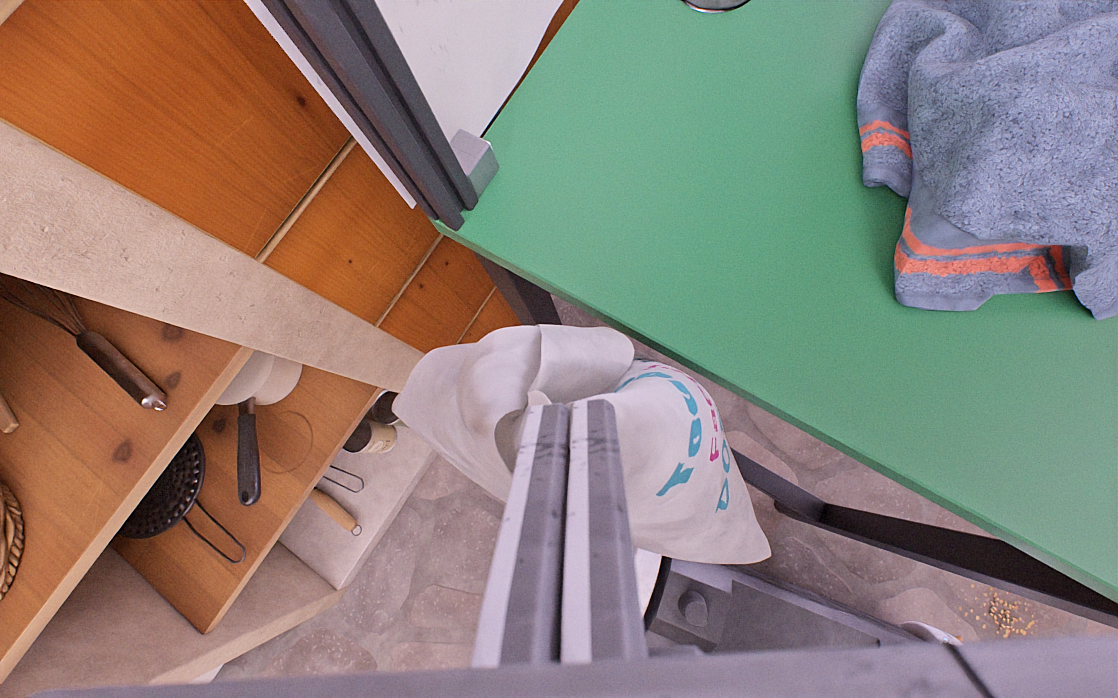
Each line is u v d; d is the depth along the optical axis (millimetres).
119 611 617
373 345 591
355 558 947
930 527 484
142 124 255
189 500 700
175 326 465
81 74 225
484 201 310
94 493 432
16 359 477
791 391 259
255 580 825
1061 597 327
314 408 717
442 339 709
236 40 273
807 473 935
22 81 210
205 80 270
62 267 273
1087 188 207
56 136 228
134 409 448
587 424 85
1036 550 233
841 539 899
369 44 185
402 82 204
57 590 417
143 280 315
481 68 290
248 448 628
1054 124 200
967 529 878
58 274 273
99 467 438
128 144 254
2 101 208
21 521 431
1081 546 226
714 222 288
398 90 208
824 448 940
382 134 218
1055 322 252
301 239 387
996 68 210
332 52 171
